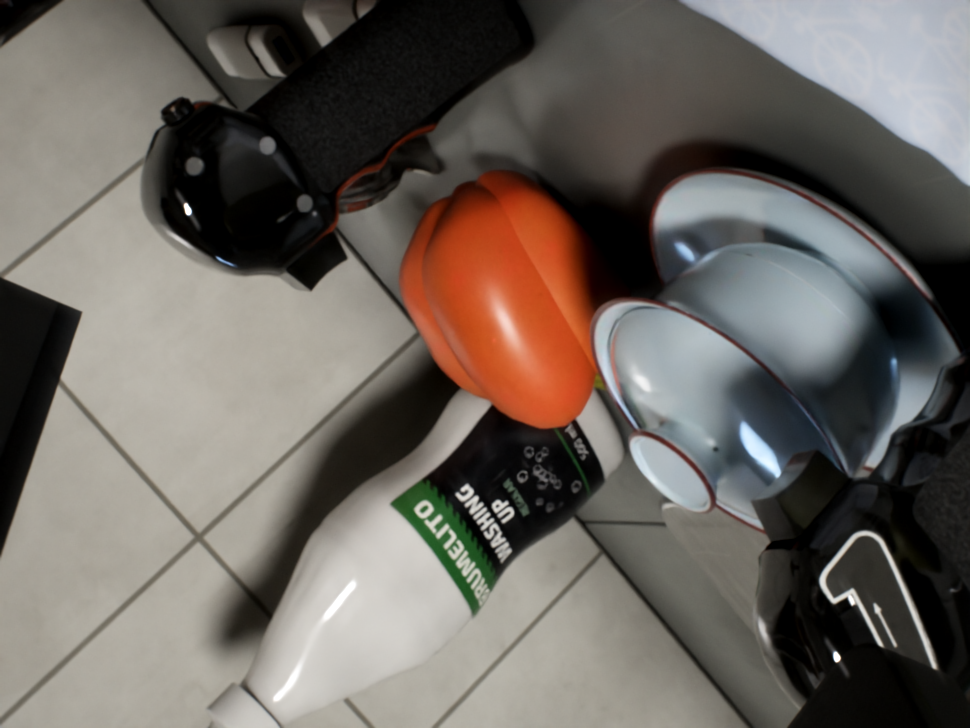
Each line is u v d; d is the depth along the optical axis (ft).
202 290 2.433
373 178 2.057
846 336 1.462
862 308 1.487
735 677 2.643
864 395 1.469
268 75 2.186
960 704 0.374
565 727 2.621
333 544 2.070
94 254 2.371
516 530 2.190
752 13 1.321
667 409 1.525
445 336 1.873
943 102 1.227
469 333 1.814
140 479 2.372
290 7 2.082
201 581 2.397
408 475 2.124
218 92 2.467
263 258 1.548
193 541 2.397
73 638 2.315
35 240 2.337
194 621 2.388
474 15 1.647
